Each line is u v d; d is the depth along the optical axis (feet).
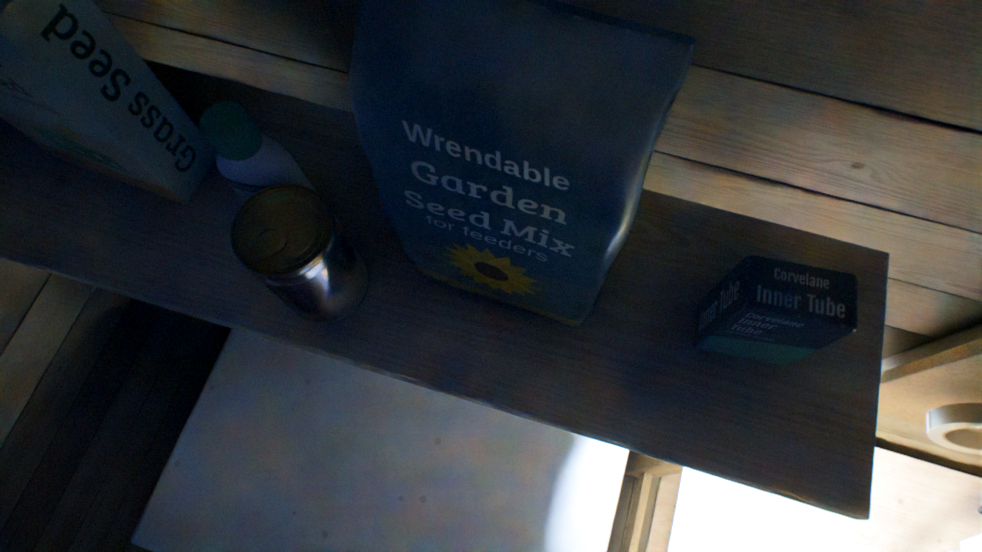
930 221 1.786
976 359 2.058
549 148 0.901
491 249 1.269
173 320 5.208
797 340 1.378
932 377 2.313
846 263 1.690
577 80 0.855
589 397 1.553
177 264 1.685
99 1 2.015
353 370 4.002
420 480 3.752
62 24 1.217
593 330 1.618
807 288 1.283
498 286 1.478
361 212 1.745
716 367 1.582
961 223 1.748
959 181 1.593
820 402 1.550
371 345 1.602
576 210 0.994
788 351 1.462
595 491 3.731
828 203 1.849
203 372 5.896
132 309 4.670
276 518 3.671
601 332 1.616
